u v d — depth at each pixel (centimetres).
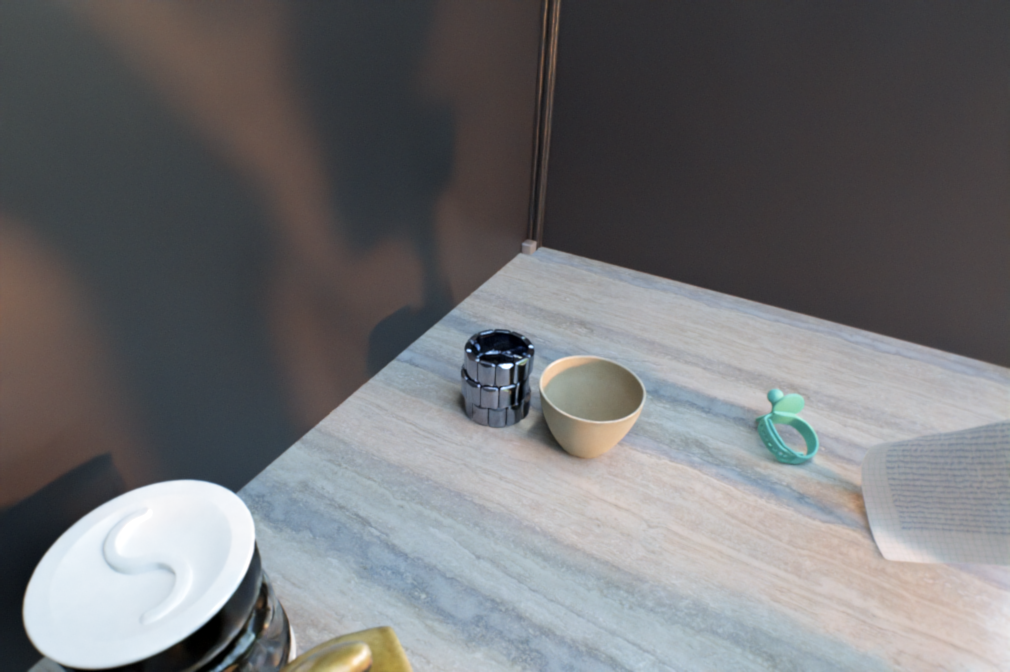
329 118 46.9
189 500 33.8
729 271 80.8
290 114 43.2
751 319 77.3
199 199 38.6
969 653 40.1
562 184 86.6
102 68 30.7
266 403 50.5
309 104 44.5
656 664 39.2
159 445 41.6
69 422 35.1
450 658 39.2
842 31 61.0
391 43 50.6
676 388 64.5
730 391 64.3
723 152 73.2
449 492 51.3
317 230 49.7
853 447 57.4
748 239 77.3
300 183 46.3
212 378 44.2
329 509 49.3
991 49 55.8
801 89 65.6
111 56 30.9
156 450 41.5
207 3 34.8
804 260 75.1
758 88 67.7
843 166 67.5
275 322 48.5
